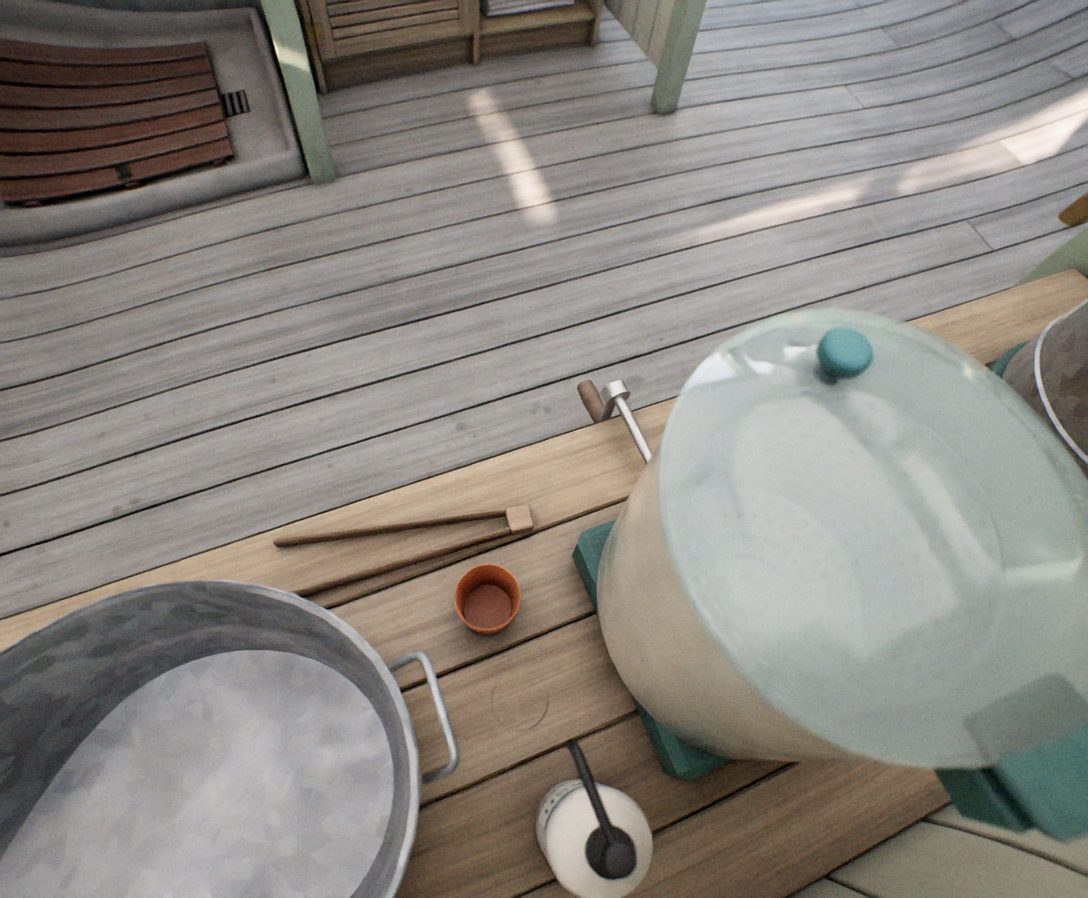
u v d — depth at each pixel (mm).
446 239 1724
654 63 1992
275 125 1831
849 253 1827
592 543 650
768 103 2125
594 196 1842
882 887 526
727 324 1670
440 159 1862
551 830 463
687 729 514
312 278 1631
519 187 1835
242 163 1685
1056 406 710
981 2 2510
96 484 1340
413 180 1815
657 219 1821
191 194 1681
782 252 1803
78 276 1583
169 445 1395
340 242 1691
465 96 2004
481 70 2075
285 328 1556
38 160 1651
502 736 626
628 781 616
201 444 1402
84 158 1671
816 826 607
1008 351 860
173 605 517
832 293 1750
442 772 460
